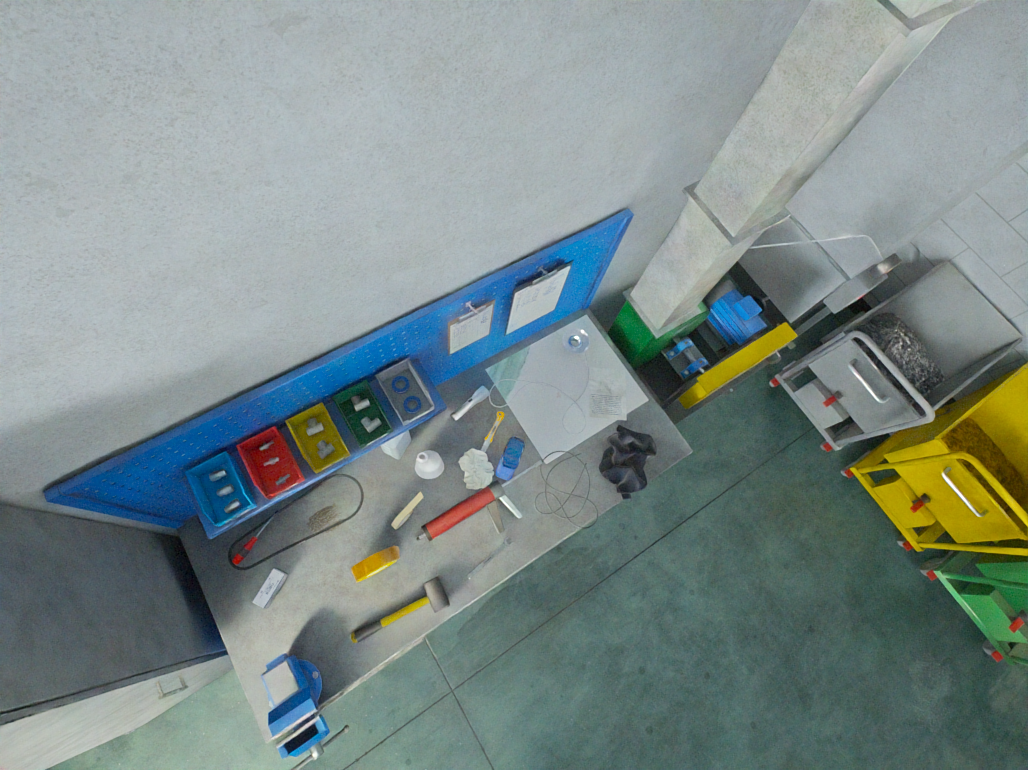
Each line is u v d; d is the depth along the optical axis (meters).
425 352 1.729
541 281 1.677
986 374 2.939
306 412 1.555
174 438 1.292
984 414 2.759
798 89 1.153
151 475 1.400
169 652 1.482
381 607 1.760
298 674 1.592
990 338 2.730
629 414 2.114
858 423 2.755
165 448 1.324
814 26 1.066
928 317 2.852
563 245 1.627
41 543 1.221
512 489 1.952
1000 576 2.468
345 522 1.845
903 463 2.475
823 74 1.094
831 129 1.192
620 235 1.785
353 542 1.824
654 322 2.053
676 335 2.409
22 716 0.946
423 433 1.992
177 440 1.308
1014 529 2.289
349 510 1.861
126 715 1.662
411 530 1.860
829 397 2.782
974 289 2.750
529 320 1.945
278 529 1.813
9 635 1.006
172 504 1.626
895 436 2.949
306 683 1.616
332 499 1.868
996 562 2.460
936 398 2.579
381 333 1.452
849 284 2.072
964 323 2.778
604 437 2.066
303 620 1.721
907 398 2.619
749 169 1.356
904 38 0.987
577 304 2.191
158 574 1.648
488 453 1.992
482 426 2.027
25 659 1.012
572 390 2.123
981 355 2.751
